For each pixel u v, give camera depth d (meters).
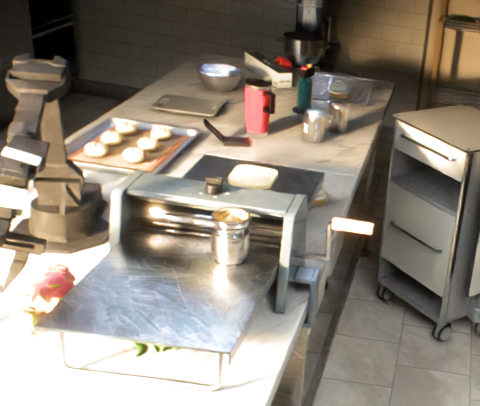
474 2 5.053
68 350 1.501
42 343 1.511
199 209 1.721
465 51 5.187
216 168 2.081
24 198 1.421
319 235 2.069
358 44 5.213
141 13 5.227
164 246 1.669
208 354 1.540
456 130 3.068
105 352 1.508
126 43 5.318
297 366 2.317
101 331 1.371
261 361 1.541
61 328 1.366
